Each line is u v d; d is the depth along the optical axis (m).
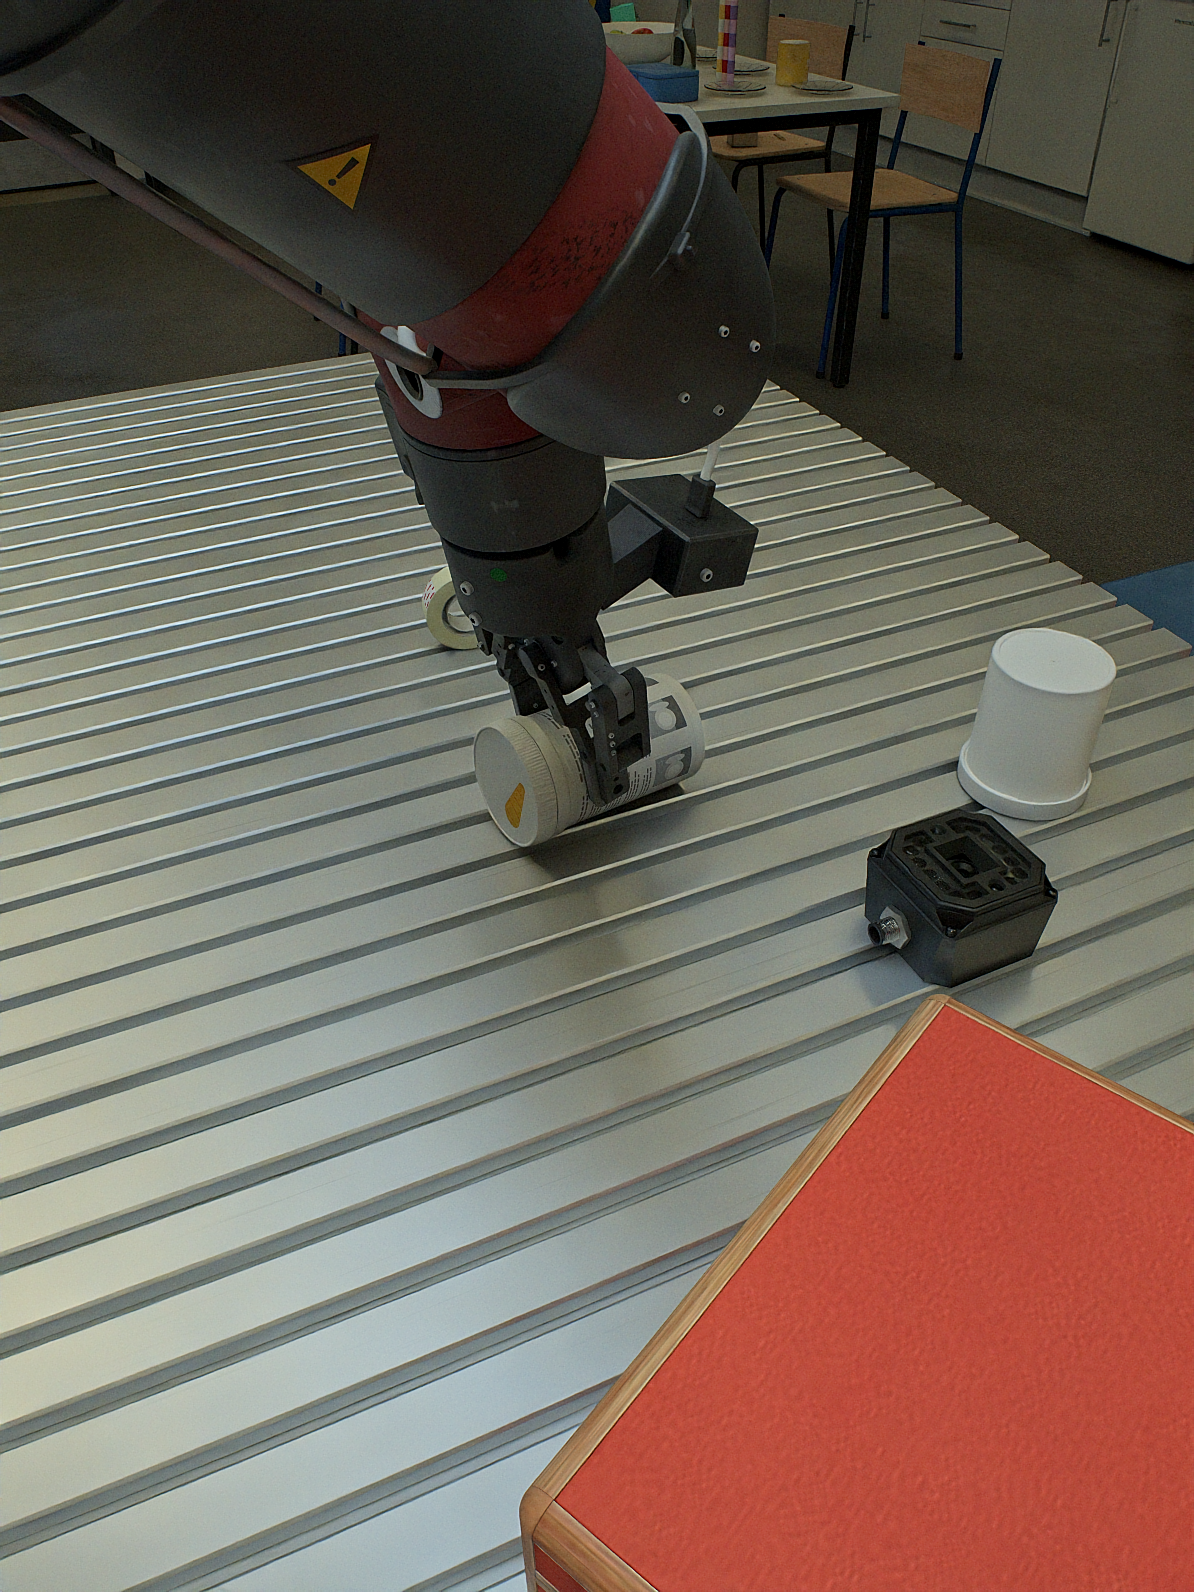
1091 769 0.724
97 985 0.584
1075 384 3.401
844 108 2.867
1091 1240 0.370
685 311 0.310
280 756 0.737
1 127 5.290
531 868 0.648
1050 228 4.782
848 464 1.067
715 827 0.673
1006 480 2.893
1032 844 0.678
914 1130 0.403
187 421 1.148
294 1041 0.556
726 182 0.317
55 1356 0.439
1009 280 4.206
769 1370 0.340
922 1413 0.330
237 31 0.209
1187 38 3.982
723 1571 0.299
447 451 0.473
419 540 0.947
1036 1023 0.567
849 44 3.680
